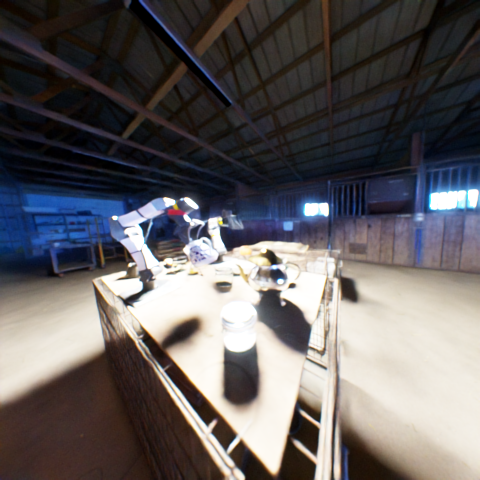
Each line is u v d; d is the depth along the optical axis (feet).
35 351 3.276
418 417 1.984
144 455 1.723
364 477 1.542
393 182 7.741
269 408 0.737
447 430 1.855
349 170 18.017
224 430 1.903
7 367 2.919
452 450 1.697
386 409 2.078
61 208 18.326
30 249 17.812
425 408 2.073
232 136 14.593
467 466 1.586
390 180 7.797
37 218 18.109
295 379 0.866
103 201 23.250
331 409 0.749
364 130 12.405
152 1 6.814
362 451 1.714
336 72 8.724
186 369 0.949
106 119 14.086
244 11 6.834
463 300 4.607
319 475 0.558
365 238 8.735
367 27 6.927
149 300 1.794
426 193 14.239
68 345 3.409
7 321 4.384
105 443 1.850
